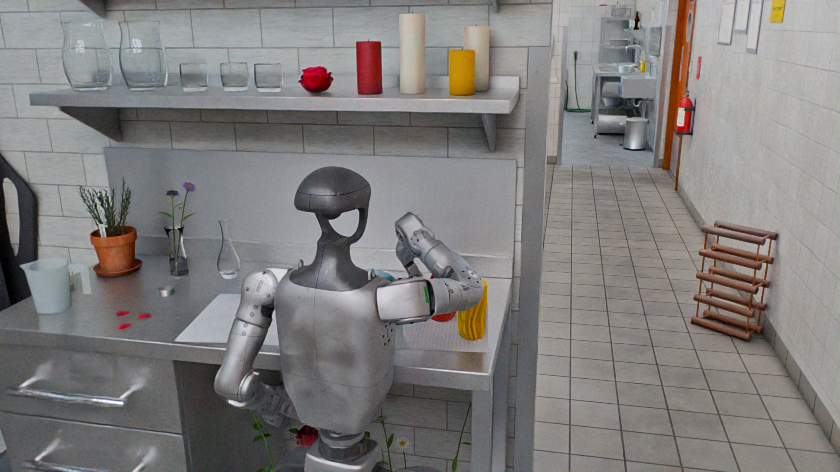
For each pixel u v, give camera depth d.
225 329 1.560
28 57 1.989
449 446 2.063
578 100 12.676
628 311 3.860
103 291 1.792
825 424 2.698
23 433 1.686
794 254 3.163
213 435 1.721
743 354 3.351
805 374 2.942
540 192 1.780
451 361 1.402
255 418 1.790
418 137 1.810
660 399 2.962
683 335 3.560
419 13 1.562
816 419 2.793
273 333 1.537
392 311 1.180
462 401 2.009
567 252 4.855
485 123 1.556
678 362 3.280
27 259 2.196
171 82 1.905
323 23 1.776
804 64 3.168
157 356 1.512
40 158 2.080
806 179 3.059
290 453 1.428
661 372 3.189
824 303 2.775
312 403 1.268
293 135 1.883
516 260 1.849
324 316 1.193
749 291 3.414
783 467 2.505
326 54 1.798
